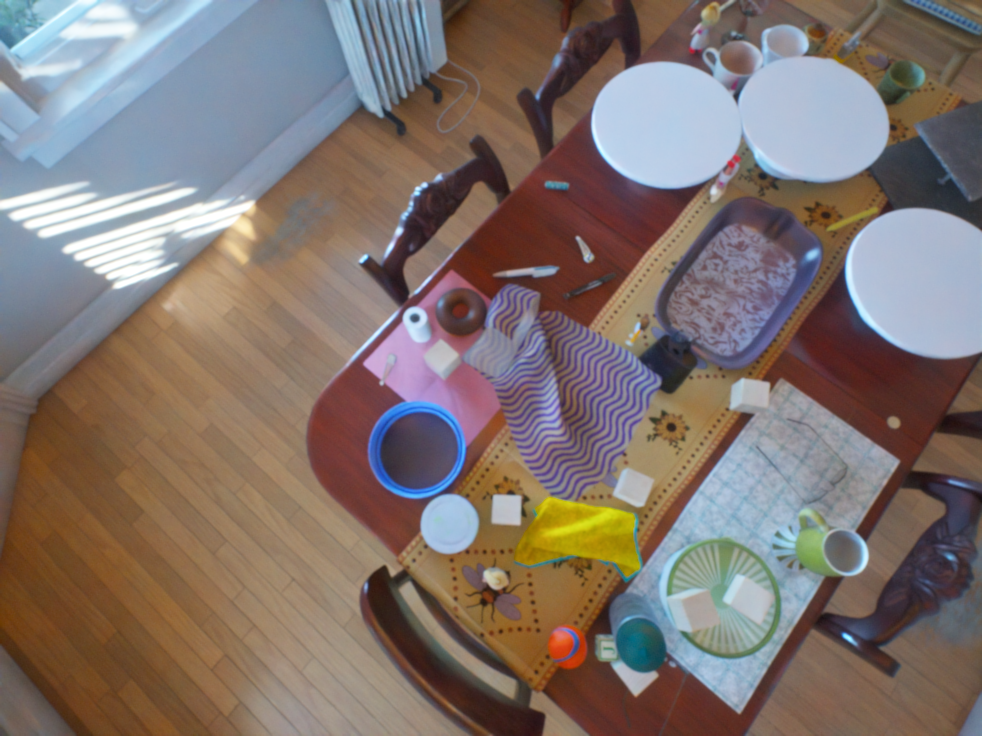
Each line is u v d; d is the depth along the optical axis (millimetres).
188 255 1950
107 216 1639
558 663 858
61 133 1380
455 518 893
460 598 930
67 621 1634
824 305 1078
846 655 1586
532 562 942
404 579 1002
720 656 827
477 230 1134
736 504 968
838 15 2262
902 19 1545
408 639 860
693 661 898
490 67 2204
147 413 1813
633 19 1232
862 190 1150
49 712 1548
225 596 1649
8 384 1718
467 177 1106
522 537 948
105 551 1690
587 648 909
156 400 1825
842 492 972
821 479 978
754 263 1094
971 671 1571
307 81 1907
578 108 2143
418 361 1053
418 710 1558
